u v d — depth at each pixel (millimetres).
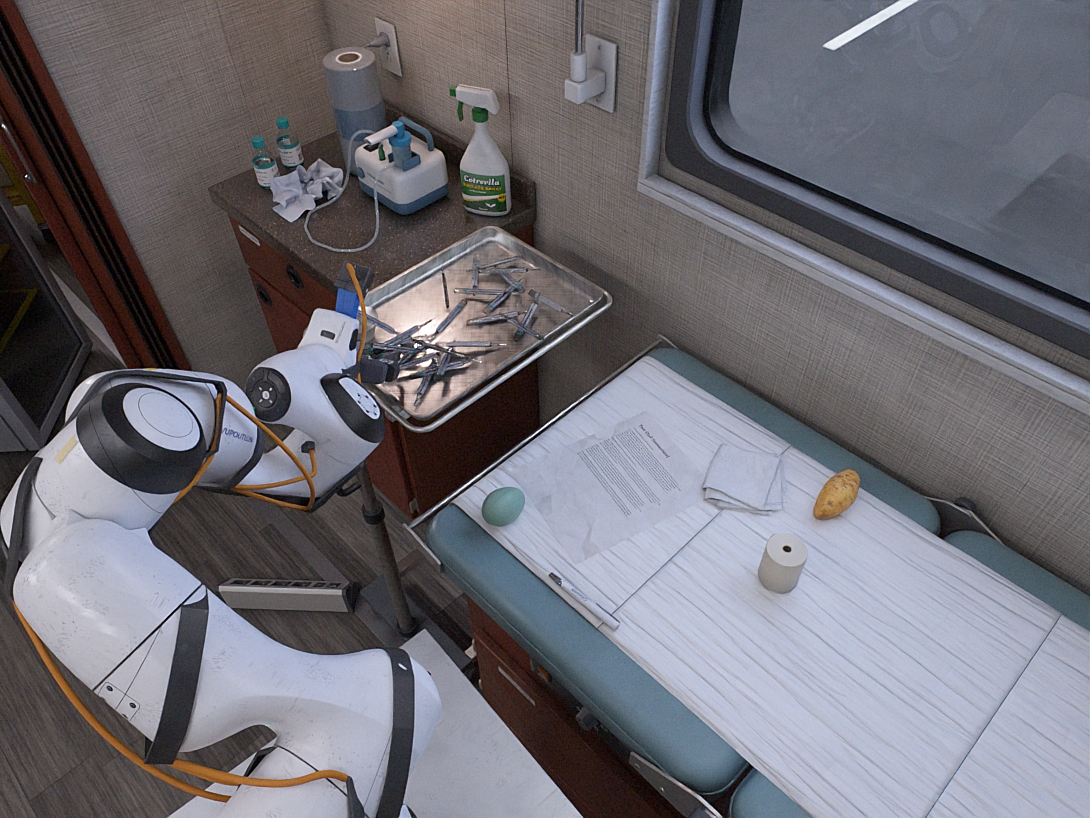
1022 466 1257
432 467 2069
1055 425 1180
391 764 676
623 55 1389
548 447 1424
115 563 626
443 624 2091
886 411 1392
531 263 1577
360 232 1740
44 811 1812
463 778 1020
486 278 1552
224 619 661
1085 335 1071
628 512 1328
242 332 2330
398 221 1764
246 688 639
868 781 1041
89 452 652
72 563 613
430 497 2137
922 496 1347
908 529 1294
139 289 2028
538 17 1486
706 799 1087
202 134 1942
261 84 1979
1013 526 1330
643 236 1597
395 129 1652
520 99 1643
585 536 1299
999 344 1147
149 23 1735
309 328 1142
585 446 1425
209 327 2242
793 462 1391
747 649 1165
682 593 1227
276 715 653
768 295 1443
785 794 1036
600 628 1192
